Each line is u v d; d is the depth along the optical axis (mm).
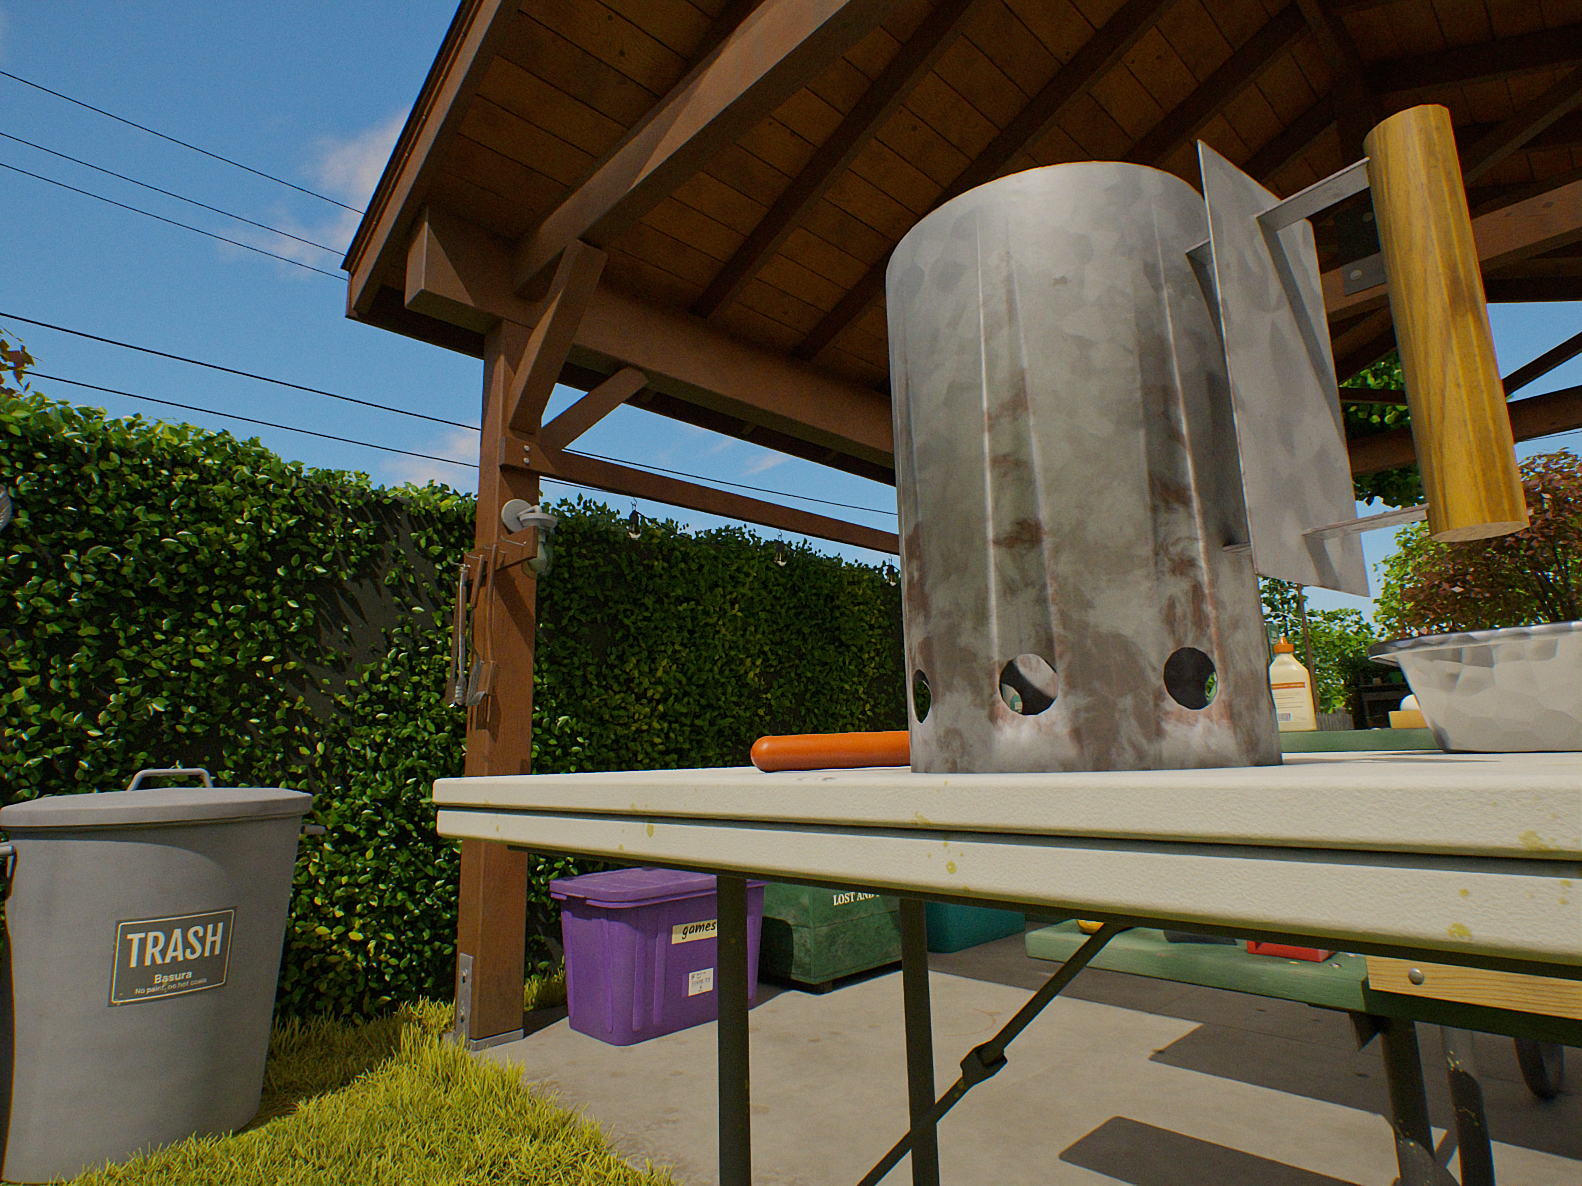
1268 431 337
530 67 2427
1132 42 2754
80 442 2230
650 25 2420
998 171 3054
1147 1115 1754
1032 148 3171
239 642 2437
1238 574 368
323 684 2581
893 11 1712
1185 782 265
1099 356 369
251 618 2476
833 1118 1782
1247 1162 1545
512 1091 1841
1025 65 2865
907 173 3110
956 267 404
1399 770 261
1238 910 253
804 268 3365
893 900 2991
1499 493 289
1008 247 389
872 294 3433
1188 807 263
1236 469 386
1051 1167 1547
